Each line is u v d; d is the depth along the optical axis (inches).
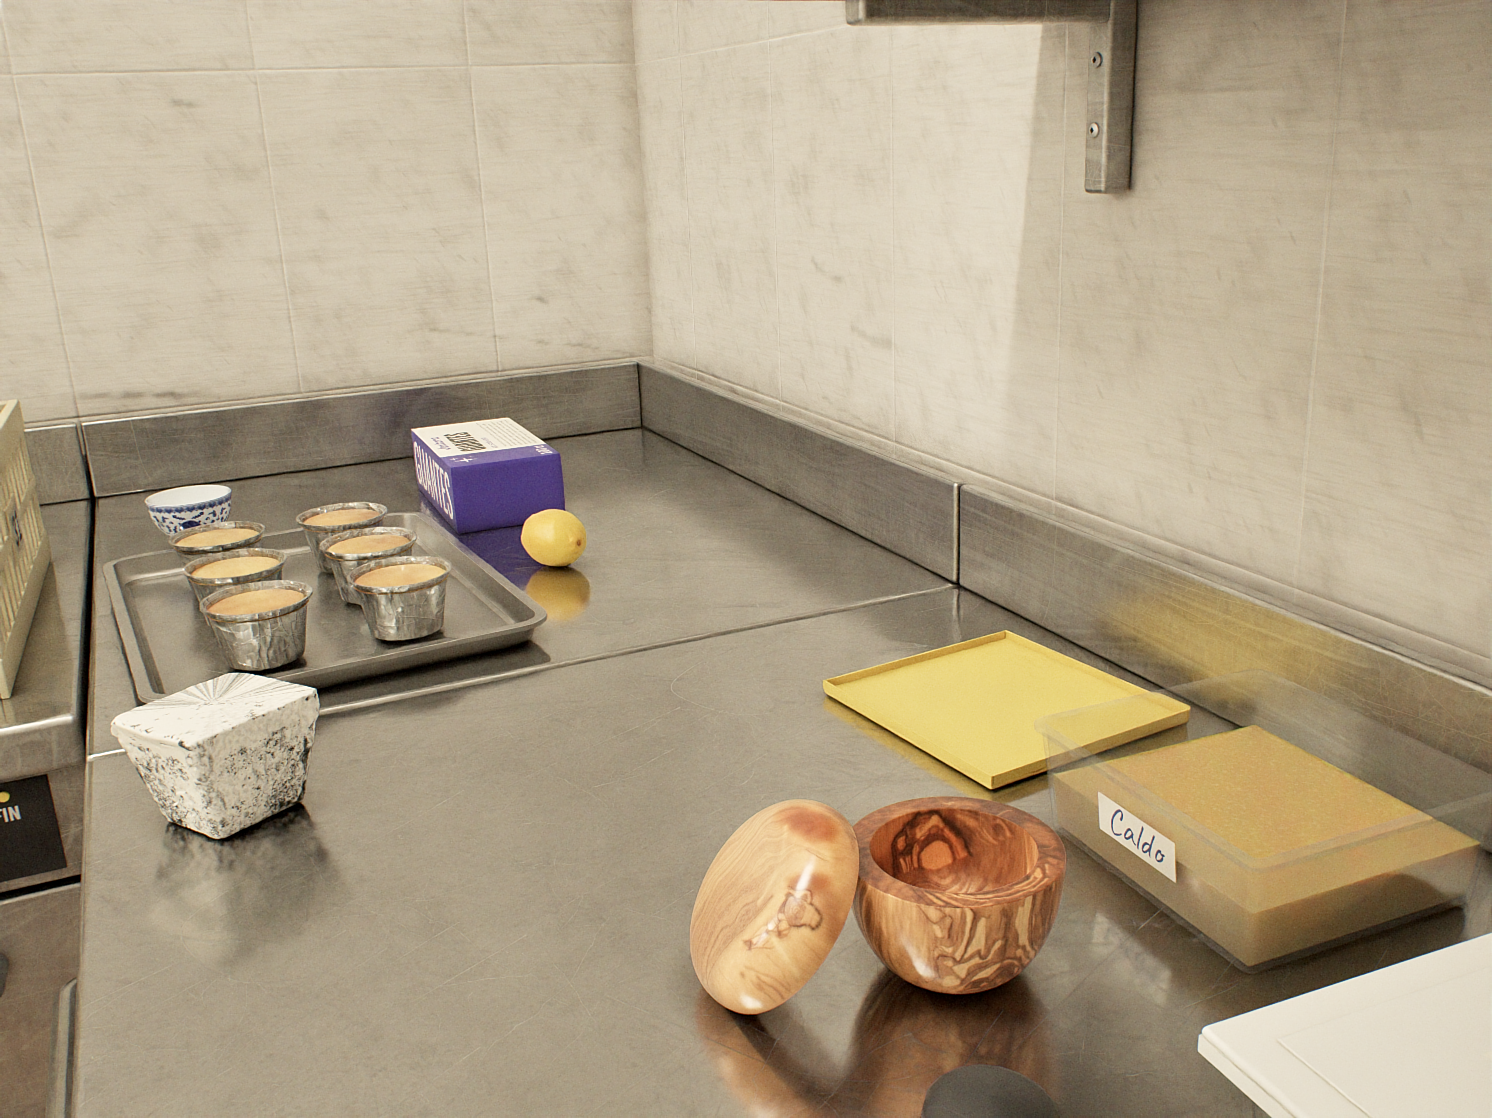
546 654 40.99
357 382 66.92
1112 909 26.61
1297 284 31.94
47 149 58.85
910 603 44.09
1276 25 31.27
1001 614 42.78
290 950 26.36
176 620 45.18
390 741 35.44
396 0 63.17
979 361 44.64
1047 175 39.82
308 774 33.76
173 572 50.15
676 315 69.04
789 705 36.65
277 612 39.57
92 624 45.44
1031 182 40.57
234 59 60.98
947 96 43.85
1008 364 43.16
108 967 26.05
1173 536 37.34
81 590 48.96
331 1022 24.14
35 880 39.39
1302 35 30.65
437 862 29.37
